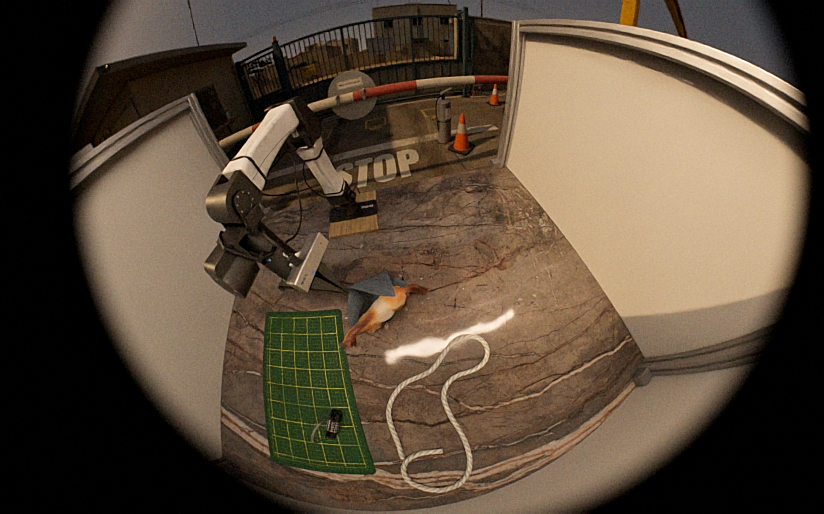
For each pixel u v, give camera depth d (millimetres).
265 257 160
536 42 439
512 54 523
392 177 2030
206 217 273
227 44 1458
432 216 621
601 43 246
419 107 3870
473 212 628
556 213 543
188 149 224
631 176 263
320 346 258
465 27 3268
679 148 145
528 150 645
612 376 131
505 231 555
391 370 243
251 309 273
